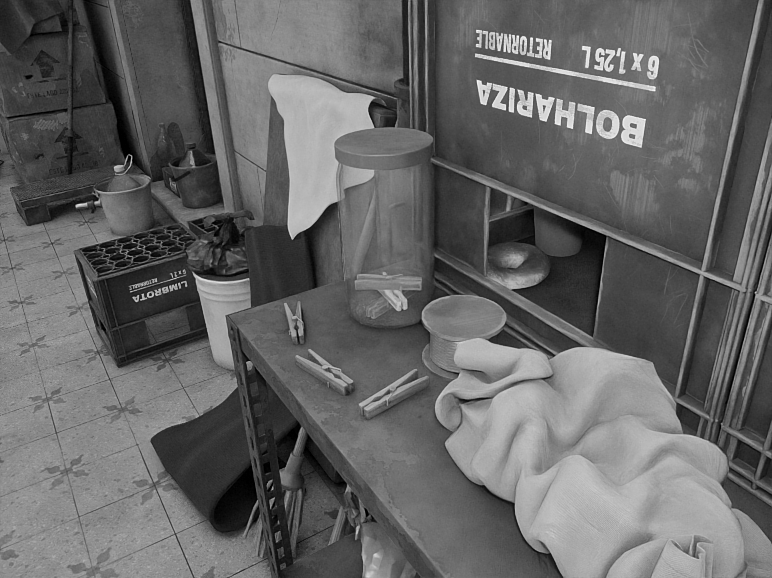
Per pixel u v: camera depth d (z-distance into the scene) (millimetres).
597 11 492
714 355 487
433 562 441
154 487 1828
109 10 3648
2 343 2527
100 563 1612
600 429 441
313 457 1907
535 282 766
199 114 3955
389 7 1400
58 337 2549
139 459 1930
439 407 504
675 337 512
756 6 395
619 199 523
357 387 614
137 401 2174
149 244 2407
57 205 3845
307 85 1670
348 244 1583
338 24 1605
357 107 1460
